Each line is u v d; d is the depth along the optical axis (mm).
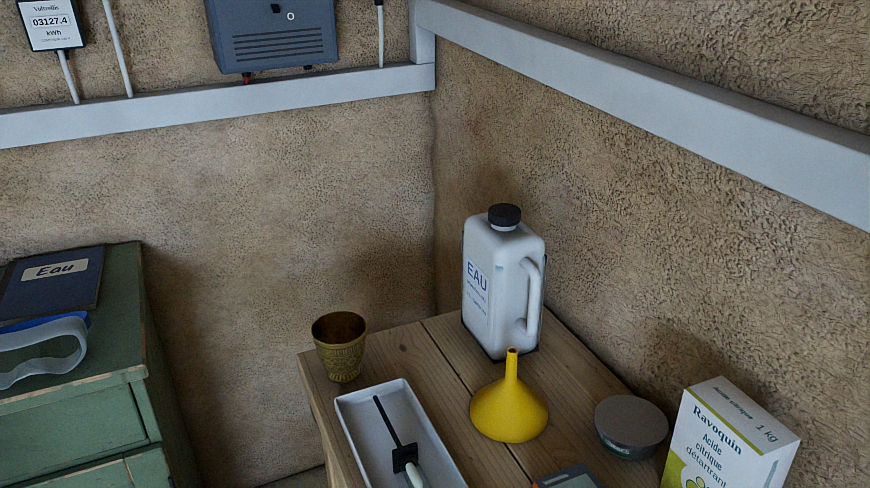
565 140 984
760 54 623
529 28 952
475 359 996
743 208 684
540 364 983
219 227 1402
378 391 921
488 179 1277
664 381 874
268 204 1411
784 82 603
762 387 723
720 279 744
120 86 1176
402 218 1568
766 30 615
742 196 679
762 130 581
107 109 1146
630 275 910
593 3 836
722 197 708
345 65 1323
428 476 796
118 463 1048
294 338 1603
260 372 1620
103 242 1297
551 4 925
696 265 777
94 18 1111
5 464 986
